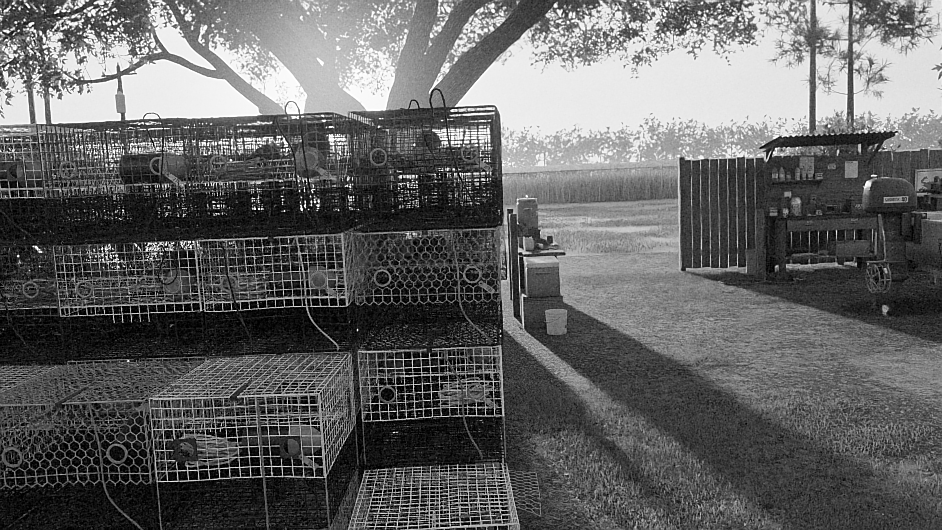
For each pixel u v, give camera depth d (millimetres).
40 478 3377
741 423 5474
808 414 5600
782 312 9243
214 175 3644
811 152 14822
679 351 7595
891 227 9313
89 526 3064
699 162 12707
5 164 3471
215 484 3424
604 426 5479
